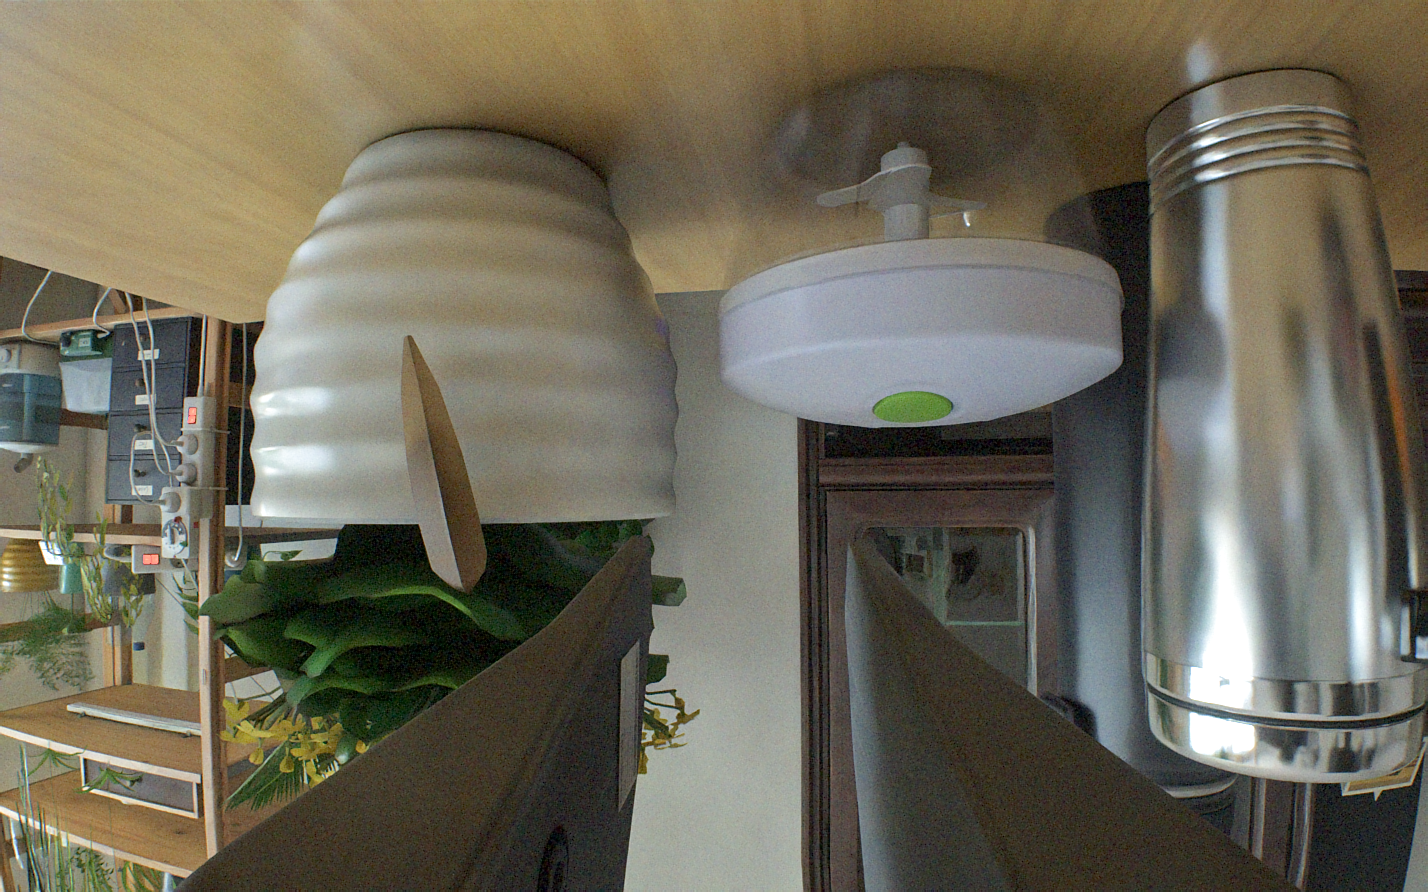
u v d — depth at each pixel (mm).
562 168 238
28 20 149
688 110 220
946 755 58
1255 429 178
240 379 1550
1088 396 275
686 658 1816
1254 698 173
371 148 230
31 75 173
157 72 183
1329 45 168
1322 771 162
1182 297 200
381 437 192
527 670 69
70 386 2159
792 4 170
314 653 212
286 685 247
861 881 1313
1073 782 53
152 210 278
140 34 166
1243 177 185
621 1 169
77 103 193
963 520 1317
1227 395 185
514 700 64
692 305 1870
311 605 238
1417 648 155
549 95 211
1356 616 161
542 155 233
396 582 199
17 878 1803
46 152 219
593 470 214
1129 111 214
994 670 68
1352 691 160
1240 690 176
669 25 178
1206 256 193
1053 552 1282
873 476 1342
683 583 268
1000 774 54
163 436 1407
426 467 165
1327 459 167
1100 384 271
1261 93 183
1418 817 1455
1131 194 264
